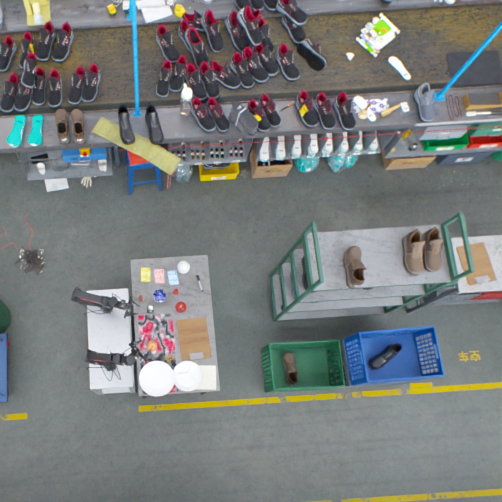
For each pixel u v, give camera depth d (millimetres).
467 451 4011
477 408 4079
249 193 4473
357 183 4487
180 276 3536
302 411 4081
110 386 3472
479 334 4203
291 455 4011
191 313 3481
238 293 4286
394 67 3867
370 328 4218
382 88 3831
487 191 4465
